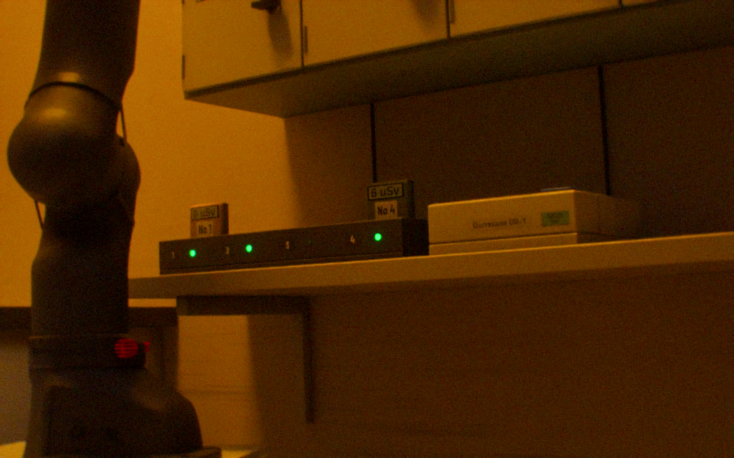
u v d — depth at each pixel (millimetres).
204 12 1437
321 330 1566
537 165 1384
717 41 1221
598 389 1320
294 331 1568
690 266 1047
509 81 1413
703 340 1247
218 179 1694
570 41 1216
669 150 1284
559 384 1350
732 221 1235
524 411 1376
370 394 1512
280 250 1355
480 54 1269
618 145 1322
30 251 1953
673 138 1282
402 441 1478
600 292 1326
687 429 1251
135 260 1791
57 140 1153
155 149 1778
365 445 1512
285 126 1623
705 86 1261
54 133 1154
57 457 1174
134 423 1184
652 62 1301
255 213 1647
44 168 1152
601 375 1319
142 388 1203
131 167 1304
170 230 1748
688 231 1265
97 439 1183
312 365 1572
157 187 1770
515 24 1172
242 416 1642
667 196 1283
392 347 1495
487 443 1403
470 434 1419
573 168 1355
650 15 1111
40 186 1161
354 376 1529
